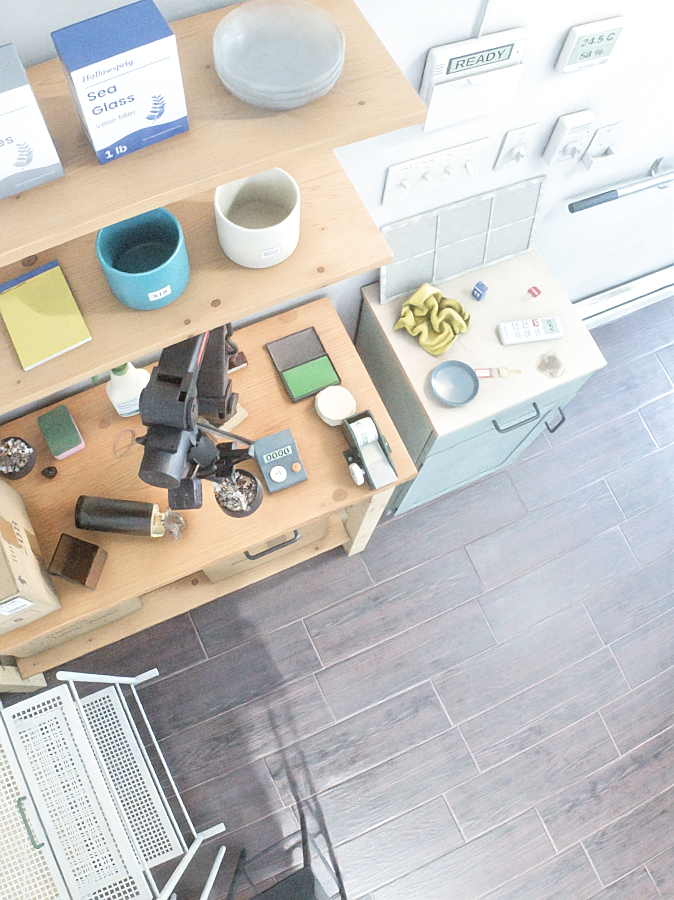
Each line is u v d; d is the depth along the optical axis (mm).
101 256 925
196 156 738
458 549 2394
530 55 1150
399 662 2271
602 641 2339
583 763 2213
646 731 2256
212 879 1789
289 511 1471
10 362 971
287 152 749
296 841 2084
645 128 1539
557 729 2241
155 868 2026
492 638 2315
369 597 2326
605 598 2380
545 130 1387
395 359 1676
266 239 972
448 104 1130
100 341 990
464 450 1895
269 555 2021
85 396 1509
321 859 1905
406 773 2169
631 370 2644
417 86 1113
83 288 1013
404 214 1468
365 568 2354
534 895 2080
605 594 2384
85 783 1816
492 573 2379
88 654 2201
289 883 1433
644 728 2259
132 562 1415
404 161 1294
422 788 2159
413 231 1519
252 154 744
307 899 1426
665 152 1689
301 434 1521
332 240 1065
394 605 2324
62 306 993
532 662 2300
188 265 1008
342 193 1092
